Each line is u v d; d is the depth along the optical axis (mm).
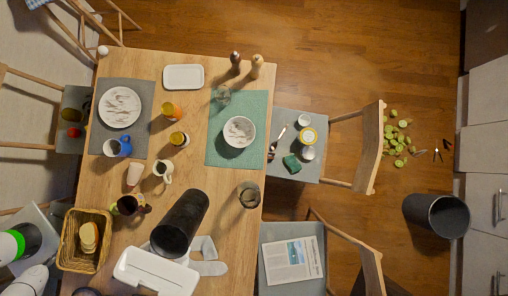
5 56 1138
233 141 952
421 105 1755
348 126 1741
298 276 1204
